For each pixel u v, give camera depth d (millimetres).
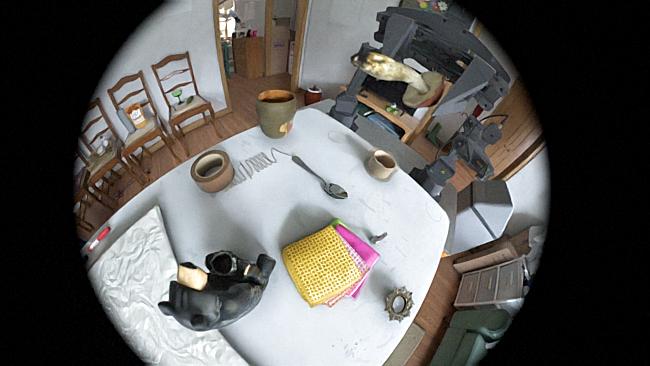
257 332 194
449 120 1951
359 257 279
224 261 178
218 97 1495
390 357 592
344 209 365
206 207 309
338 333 211
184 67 928
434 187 509
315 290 239
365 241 326
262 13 1623
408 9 65
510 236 828
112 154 602
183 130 1414
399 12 74
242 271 160
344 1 905
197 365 113
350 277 249
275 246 292
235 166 386
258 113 360
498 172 1531
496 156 1469
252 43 2016
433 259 316
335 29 1251
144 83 668
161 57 670
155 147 1222
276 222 321
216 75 1265
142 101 799
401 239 340
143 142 791
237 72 2753
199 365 114
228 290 123
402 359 570
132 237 201
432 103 68
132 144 709
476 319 443
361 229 341
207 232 279
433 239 351
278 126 395
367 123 800
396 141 753
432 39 69
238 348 168
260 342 184
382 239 334
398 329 216
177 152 1277
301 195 368
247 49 2060
